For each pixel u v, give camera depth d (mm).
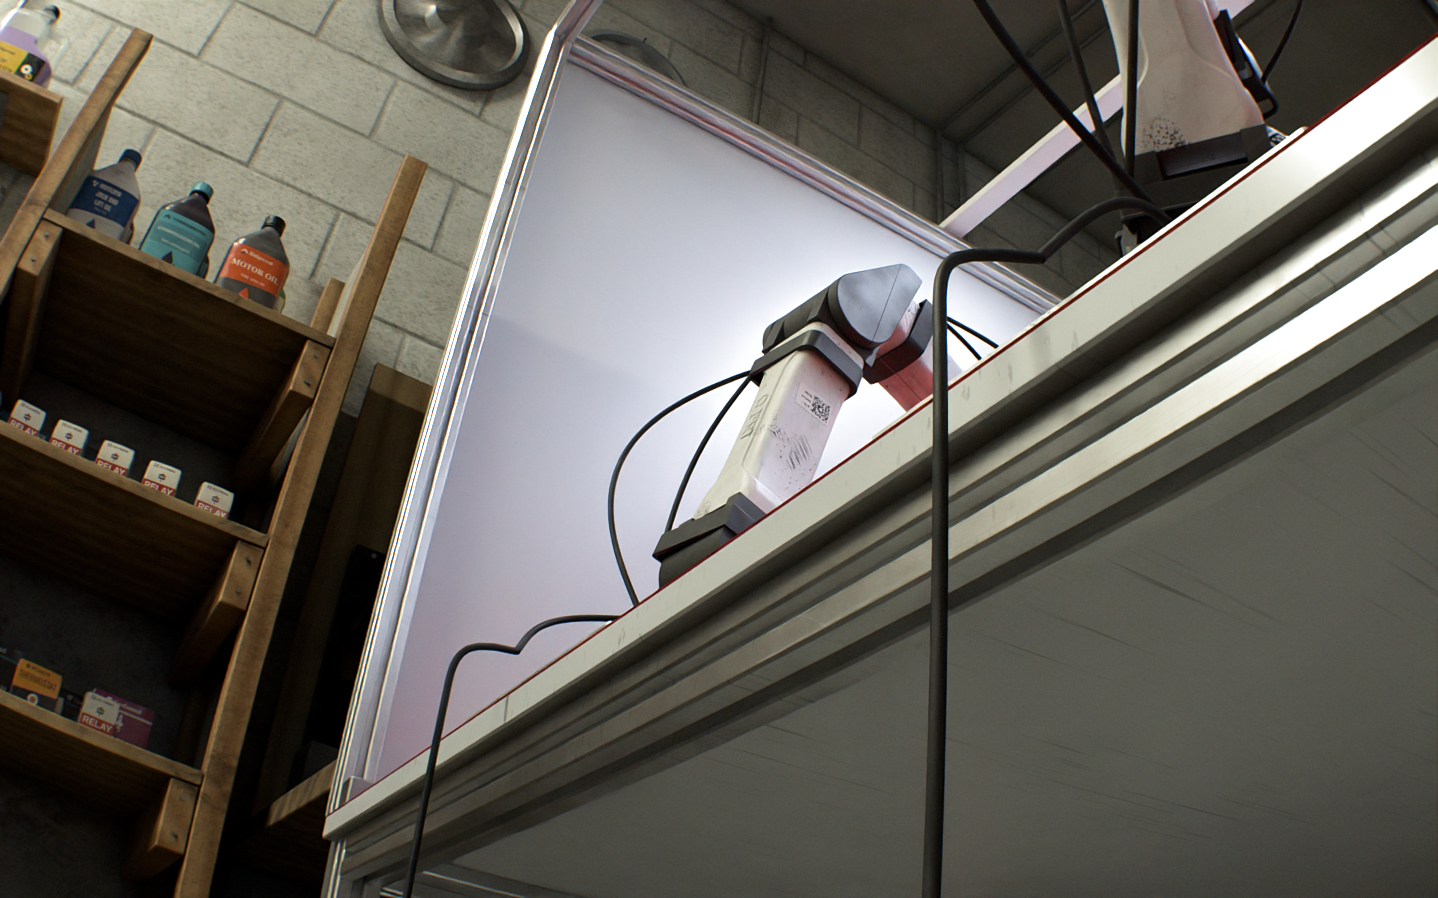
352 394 2092
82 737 1200
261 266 1689
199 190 1690
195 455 1853
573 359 1359
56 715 1191
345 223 2233
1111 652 523
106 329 1623
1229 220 315
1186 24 498
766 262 1610
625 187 1527
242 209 2106
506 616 1172
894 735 625
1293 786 670
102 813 1519
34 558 1570
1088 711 582
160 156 2040
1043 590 398
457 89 2551
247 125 2186
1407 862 838
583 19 1514
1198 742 611
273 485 1878
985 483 391
